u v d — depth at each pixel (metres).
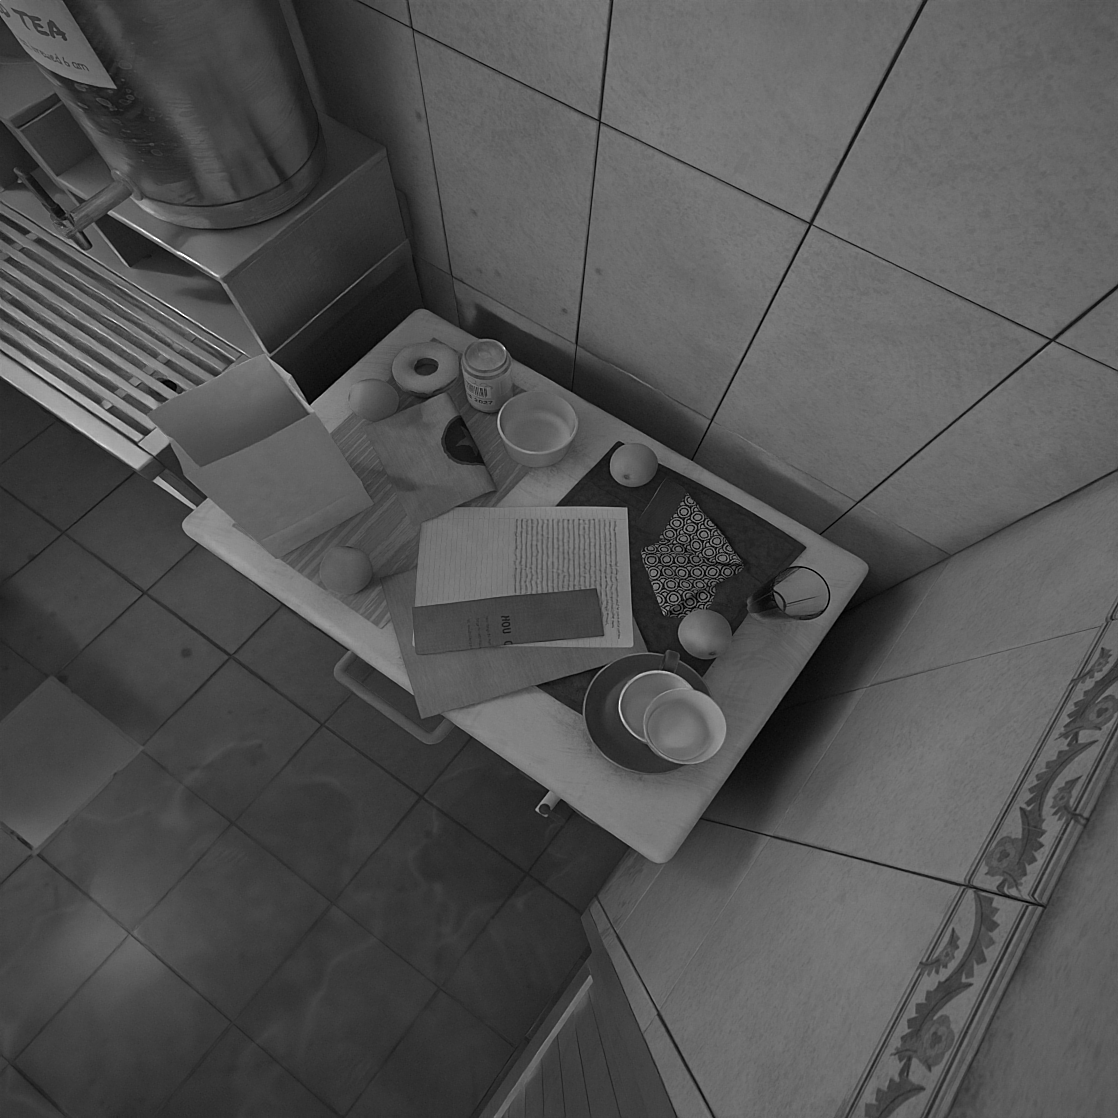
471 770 1.628
